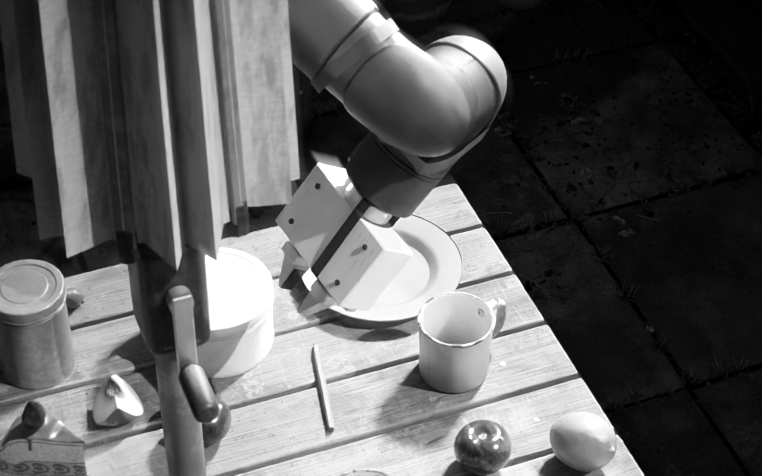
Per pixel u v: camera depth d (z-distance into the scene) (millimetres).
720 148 3307
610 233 3109
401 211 1598
